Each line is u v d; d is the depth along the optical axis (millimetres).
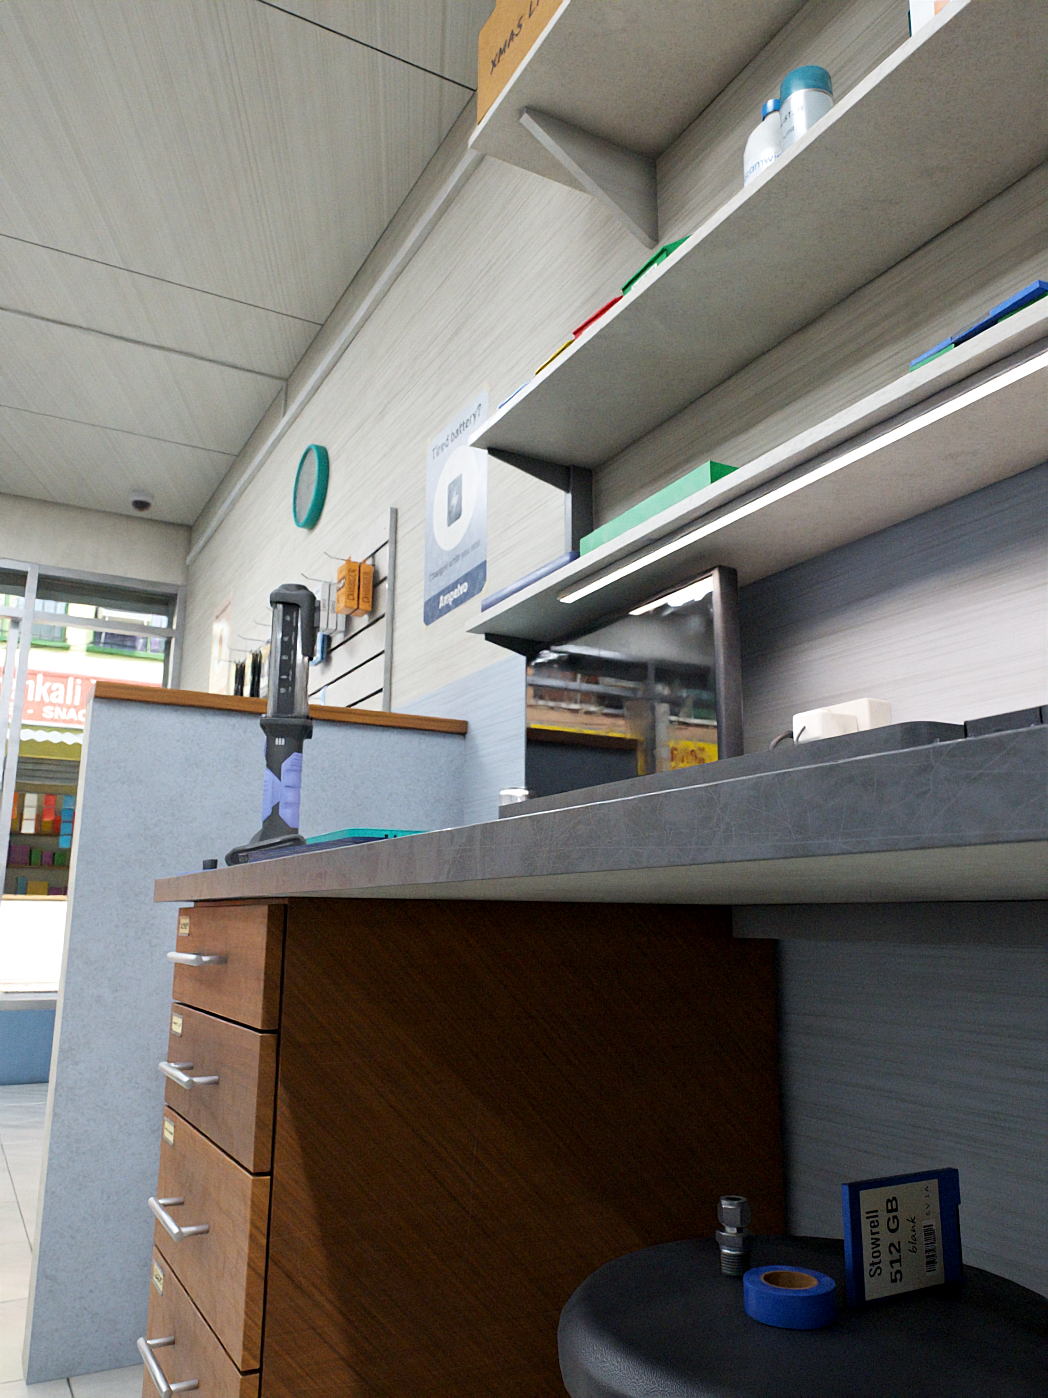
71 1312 1715
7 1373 1710
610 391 1604
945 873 476
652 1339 592
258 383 4044
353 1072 1039
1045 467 1082
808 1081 1277
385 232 3135
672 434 1686
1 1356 1776
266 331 3685
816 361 1405
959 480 1120
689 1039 1236
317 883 807
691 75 1634
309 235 3168
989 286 1169
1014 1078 1038
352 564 2771
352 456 3181
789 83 1258
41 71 2561
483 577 2258
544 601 1554
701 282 1329
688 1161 1205
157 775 1935
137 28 2435
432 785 2197
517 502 2154
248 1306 956
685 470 1644
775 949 1352
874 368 1310
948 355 900
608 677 1494
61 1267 1720
